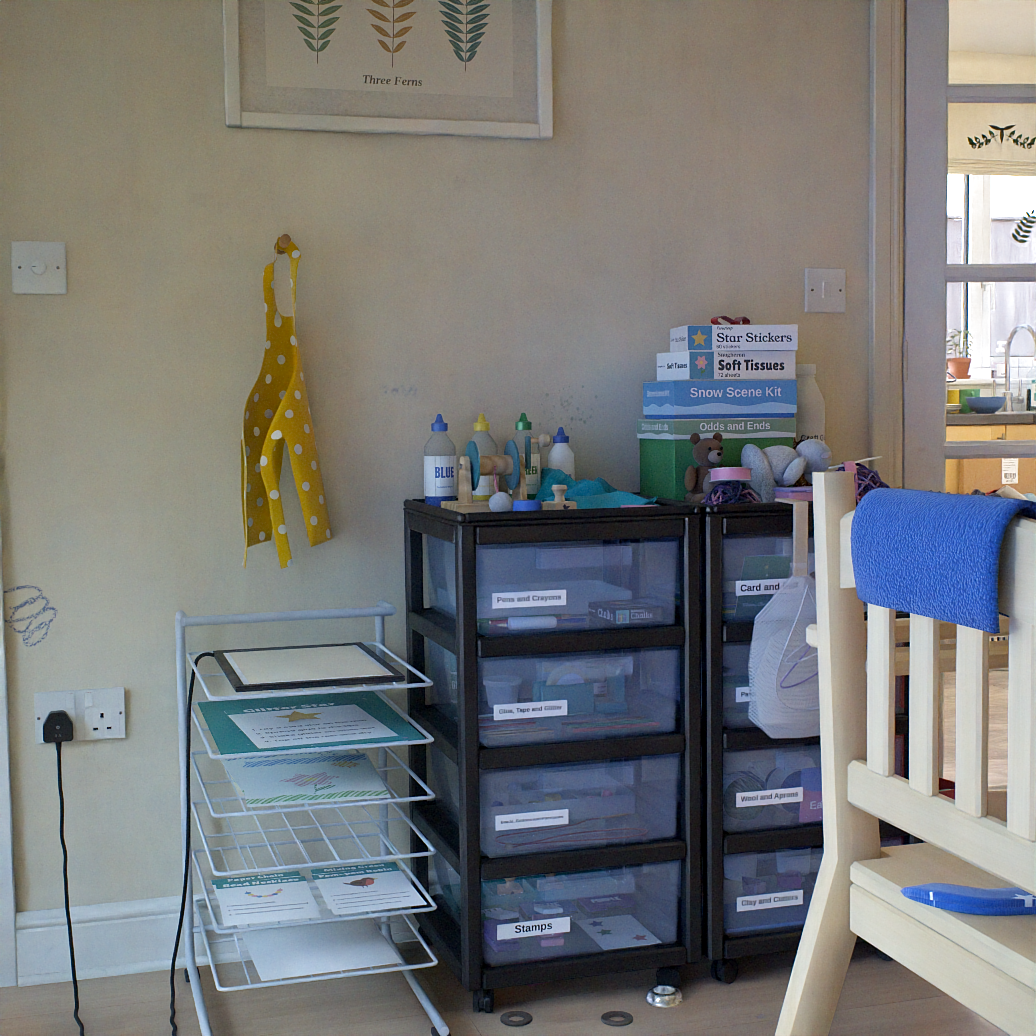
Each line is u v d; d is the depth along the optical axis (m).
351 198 2.626
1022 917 1.167
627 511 2.362
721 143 2.816
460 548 2.290
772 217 2.856
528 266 2.725
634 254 2.782
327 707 2.469
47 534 2.518
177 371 2.561
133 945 2.589
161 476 2.565
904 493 1.195
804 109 2.860
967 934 1.144
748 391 2.628
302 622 2.650
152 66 2.516
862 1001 2.418
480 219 2.694
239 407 2.594
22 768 2.531
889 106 2.891
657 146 2.781
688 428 2.599
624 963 2.411
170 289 2.549
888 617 1.239
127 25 2.501
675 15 2.774
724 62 2.807
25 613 2.516
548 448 2.759
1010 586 1.065
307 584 2.648
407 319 2.668
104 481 2.538
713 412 2.614
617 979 2.525
